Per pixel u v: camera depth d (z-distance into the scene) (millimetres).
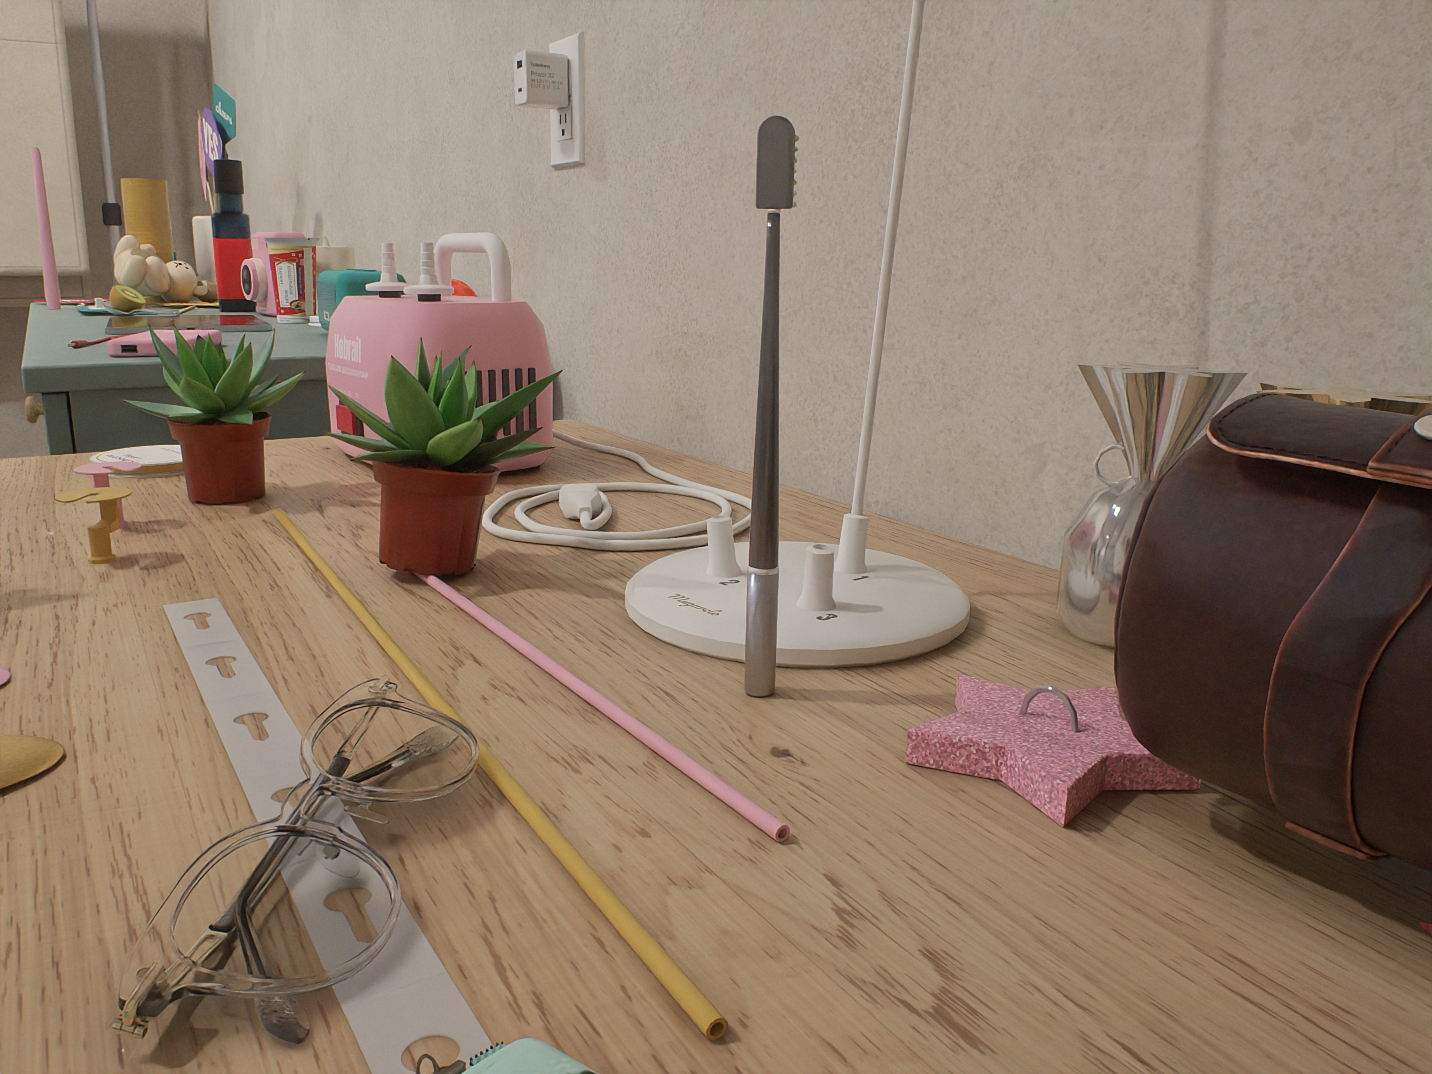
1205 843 285
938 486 641
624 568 531
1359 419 244
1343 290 427
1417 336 405
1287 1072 202
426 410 480
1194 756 267
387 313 714
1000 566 546
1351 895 261
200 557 537
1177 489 263
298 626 440
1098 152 517
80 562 524
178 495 674
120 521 592
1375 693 221
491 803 300
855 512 487
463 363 540
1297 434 244
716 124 796
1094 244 526
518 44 1085
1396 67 399
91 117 2729
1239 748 252
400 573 516
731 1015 217
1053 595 500
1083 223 530
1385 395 348
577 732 346
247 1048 204
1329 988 226
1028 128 552
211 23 2694
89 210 2774
